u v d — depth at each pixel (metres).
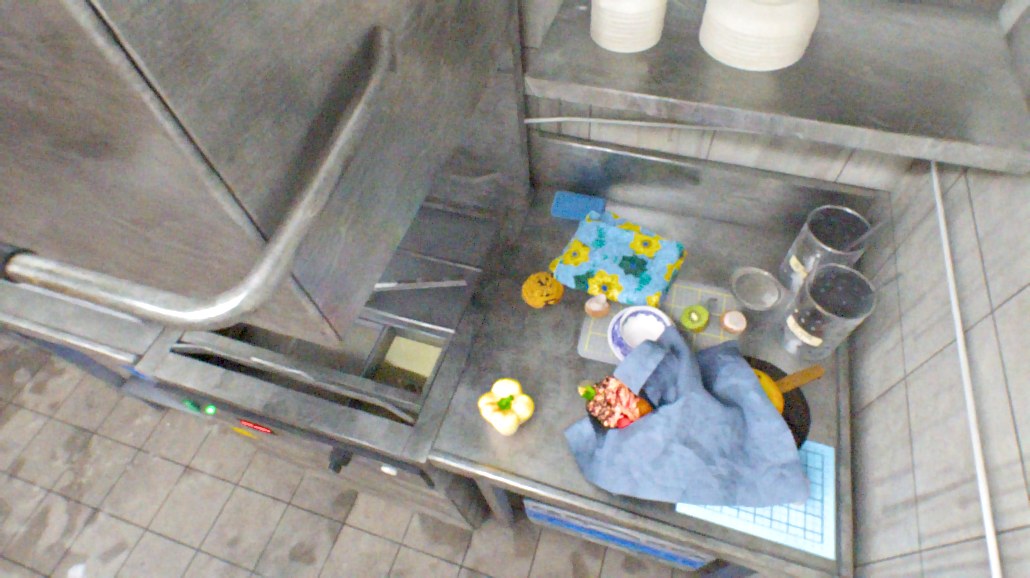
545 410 0.963
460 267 1.283
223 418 1.139
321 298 0.522
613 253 1.116
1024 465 0.545
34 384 1.981
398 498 1.395
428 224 1.366
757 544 0.825
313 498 1.704
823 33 0.723
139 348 1.074
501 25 0.824
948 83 0.652
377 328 1.225
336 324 0.559
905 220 0.933
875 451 0.852
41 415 1.909
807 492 0.785
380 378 1.184
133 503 1.720
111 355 1.057
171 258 0.502
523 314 1.080
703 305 1.070
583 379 0.994
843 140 0.633
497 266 1.151
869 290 0.901
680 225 1.193
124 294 0.401
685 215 1.209
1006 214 0.665
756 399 0.861
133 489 1.746
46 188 0.456
